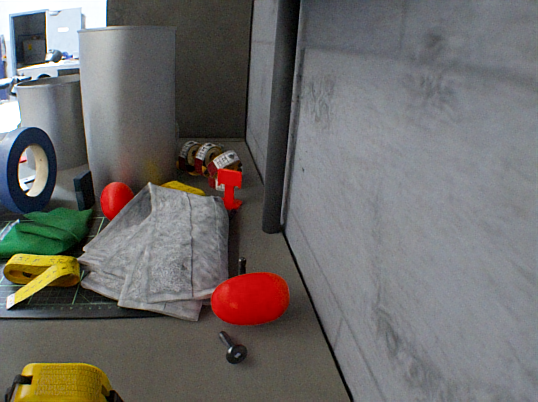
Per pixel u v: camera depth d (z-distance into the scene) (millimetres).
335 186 291
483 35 117
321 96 316
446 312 150
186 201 442
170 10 687
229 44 749
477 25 119
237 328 309
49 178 485
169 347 281
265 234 462
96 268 336
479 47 121
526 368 100
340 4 257
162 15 689
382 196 213
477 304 130
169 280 319
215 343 291
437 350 155
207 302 330
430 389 157
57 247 376
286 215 465
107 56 411
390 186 203
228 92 803
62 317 288
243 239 447
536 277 100
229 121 837
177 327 303
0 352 240
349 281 265
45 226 406
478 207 131
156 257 337
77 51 6470
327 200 311
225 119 833
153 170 513
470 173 135
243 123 846
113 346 273
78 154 626
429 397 157
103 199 434
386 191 208
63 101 563
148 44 426
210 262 359
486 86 120
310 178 358
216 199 468
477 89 126
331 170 299
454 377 140
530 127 101
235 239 445
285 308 305
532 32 93
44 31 8471
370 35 214
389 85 197
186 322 310
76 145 616
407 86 178
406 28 172
